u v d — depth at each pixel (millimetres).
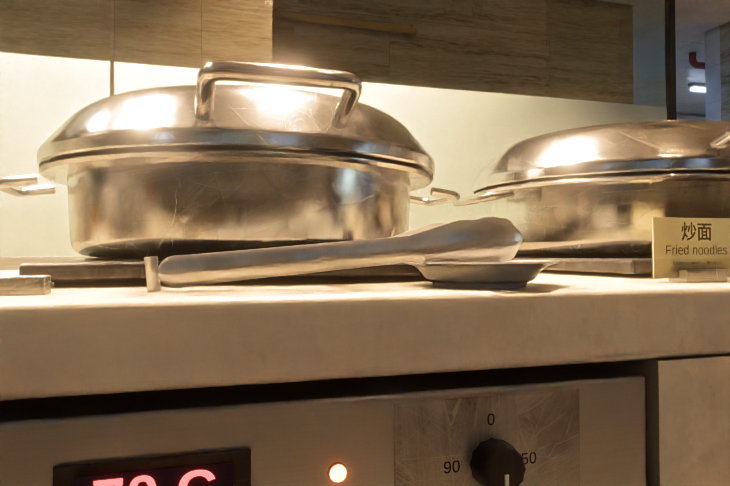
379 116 579
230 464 339
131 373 324
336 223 544
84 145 507
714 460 435
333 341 356
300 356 350
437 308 375
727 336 440
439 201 761
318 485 357
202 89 447
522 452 395
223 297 345
